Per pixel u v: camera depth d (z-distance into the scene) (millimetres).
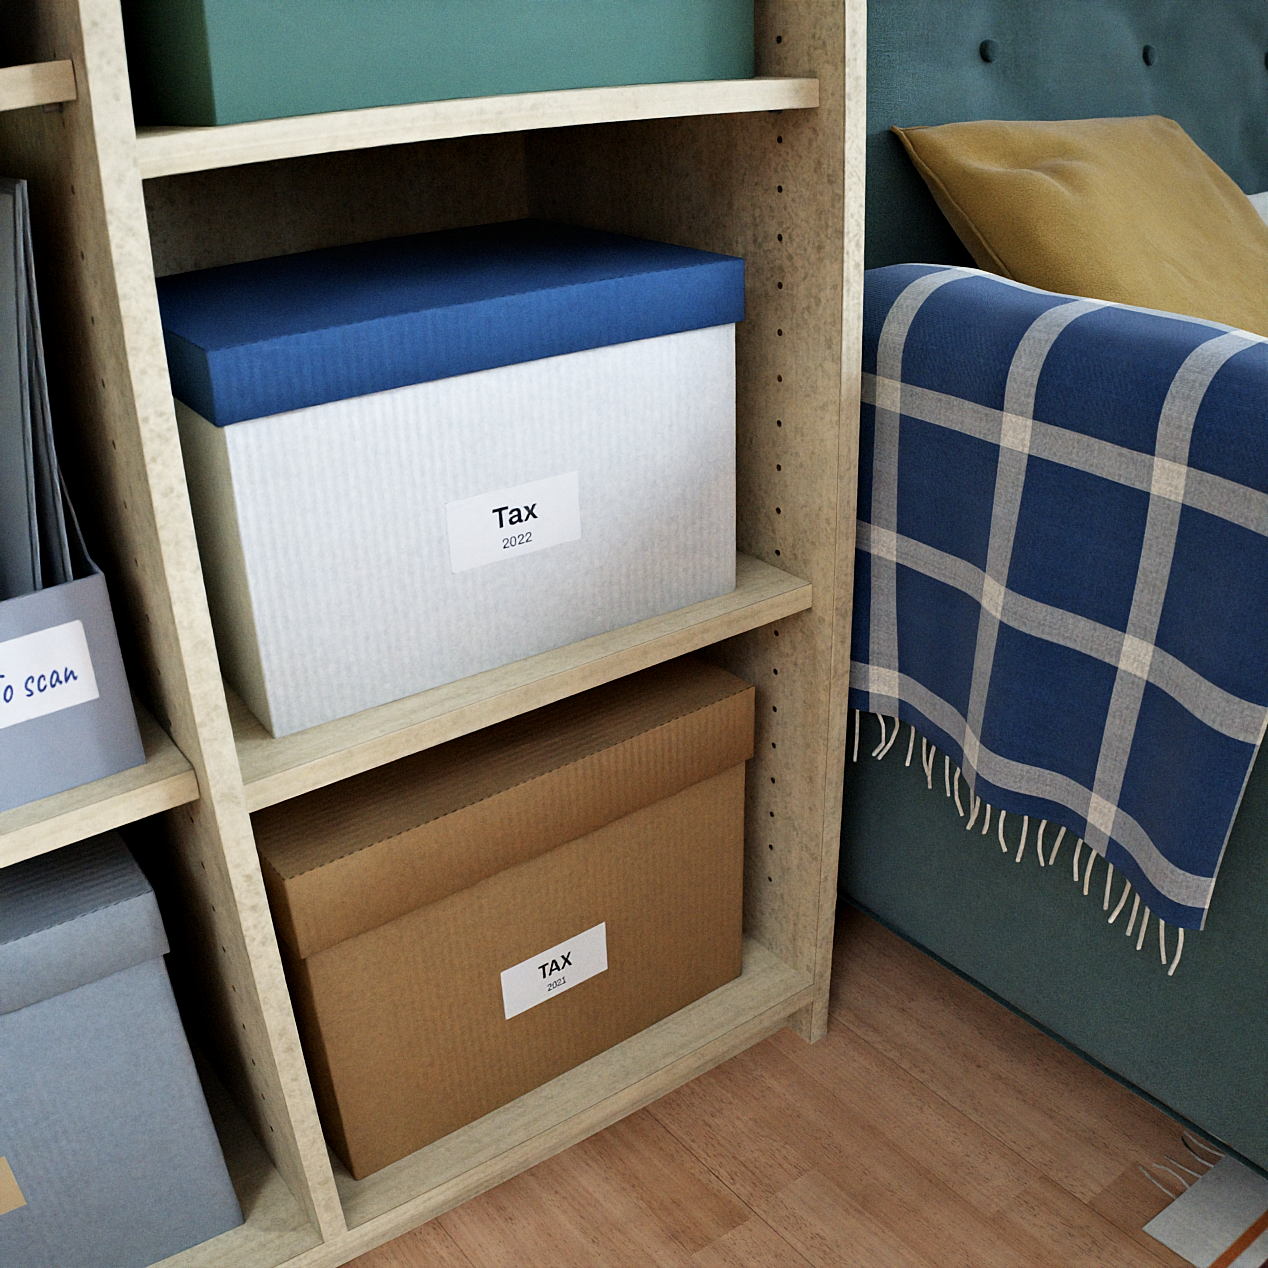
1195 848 739
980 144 1000
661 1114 1014
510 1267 882
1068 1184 919
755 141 818
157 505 591
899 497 887
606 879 921
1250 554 676
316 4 590
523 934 889
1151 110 1208
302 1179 809
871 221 1034
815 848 993
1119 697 780
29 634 618
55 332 679
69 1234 757
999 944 977
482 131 642
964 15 1024
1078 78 1122
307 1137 783
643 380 793
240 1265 807
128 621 715
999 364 791
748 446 920
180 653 626
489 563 779
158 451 582
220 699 646
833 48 738
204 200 901
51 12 528
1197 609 717
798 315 837
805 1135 986
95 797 651
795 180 800
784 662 959
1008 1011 1098
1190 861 743
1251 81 1293
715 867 991
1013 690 830
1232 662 696
